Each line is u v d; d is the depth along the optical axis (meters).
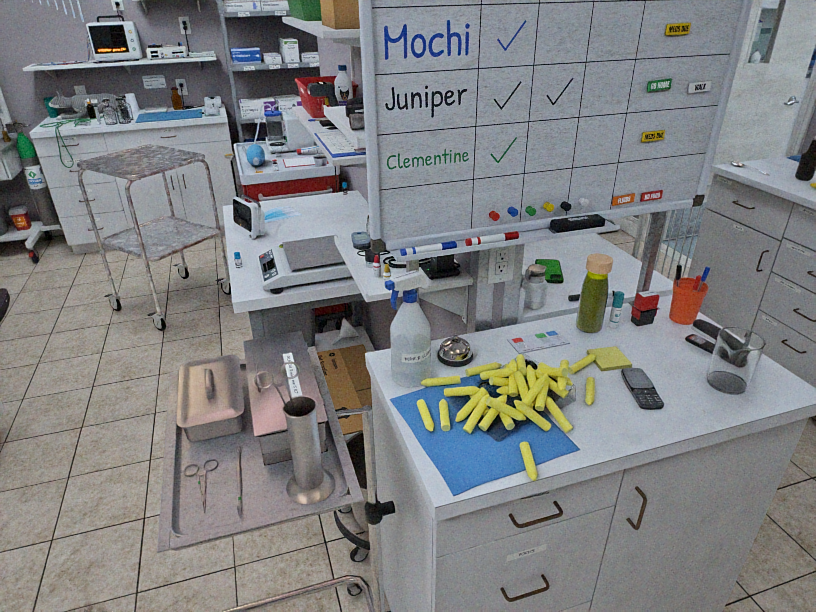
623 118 1.240
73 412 2.611
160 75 4.197
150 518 2.080
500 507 1.054
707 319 1.479
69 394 2.728
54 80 4.015
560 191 1.280
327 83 1.914
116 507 2.126
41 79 3.988
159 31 4.067
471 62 1.082
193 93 4.323
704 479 1.226
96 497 2.170
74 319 3.350
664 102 1.252
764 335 2.598
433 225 1.224
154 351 3.040
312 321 2.584
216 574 1.877
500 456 1.063
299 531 2.020
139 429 2.503
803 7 3.604
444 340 1.343
